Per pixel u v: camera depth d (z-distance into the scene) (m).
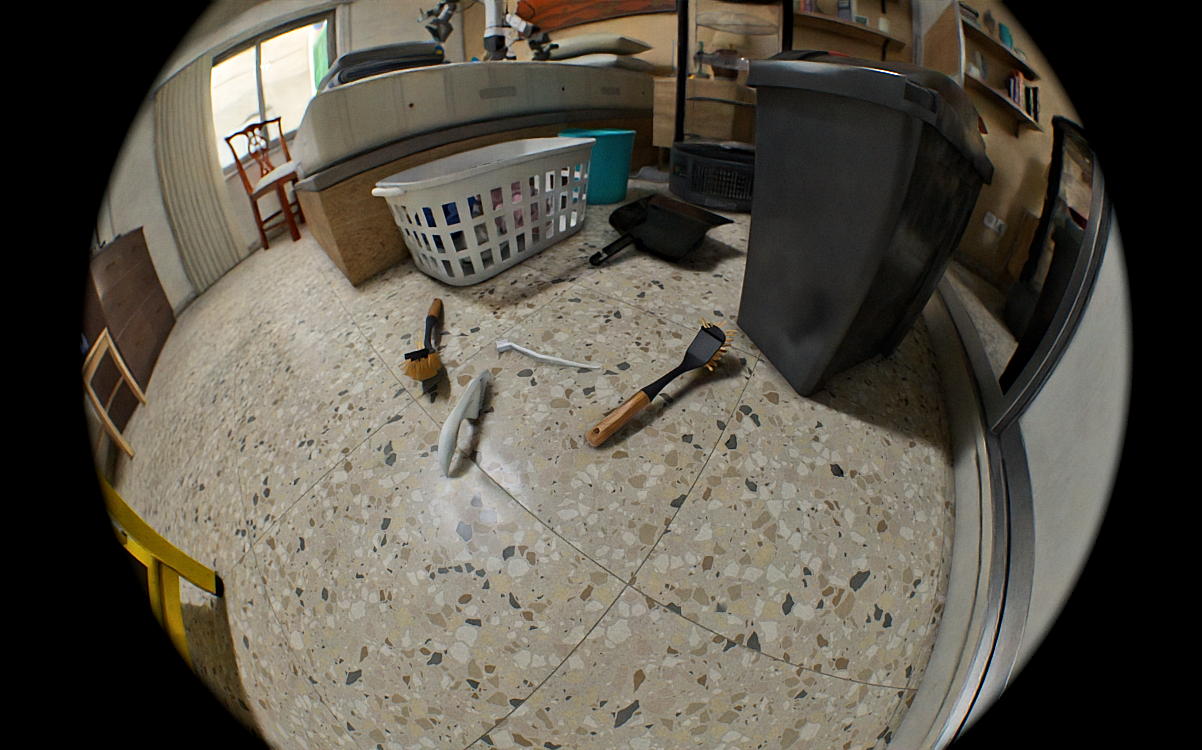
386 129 0.602
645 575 0.271
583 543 0.298
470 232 0.599
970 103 0.125
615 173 1.024
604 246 0.824
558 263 0.755
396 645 0.186
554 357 0.495
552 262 0.760
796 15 0.766
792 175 0.322
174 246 0.680
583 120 1.159
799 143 0.288
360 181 0.611
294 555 0.225
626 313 0.596
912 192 0.196
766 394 0.444
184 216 0.661
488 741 0.122
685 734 0.135
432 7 1.517
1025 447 0.149
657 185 1.353
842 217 0.275
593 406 0.437
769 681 0.166
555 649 0.212
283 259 1.078
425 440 0.389
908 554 0.226
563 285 0.676
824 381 0.416
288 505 0.276
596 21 1.428
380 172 0.646
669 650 0.209
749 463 0.362
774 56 0.266
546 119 1.010
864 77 0.156
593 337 0.546
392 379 0.473
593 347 0.527
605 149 0.945
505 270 0.738
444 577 0.257
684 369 0.442
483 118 0.831
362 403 0.431
